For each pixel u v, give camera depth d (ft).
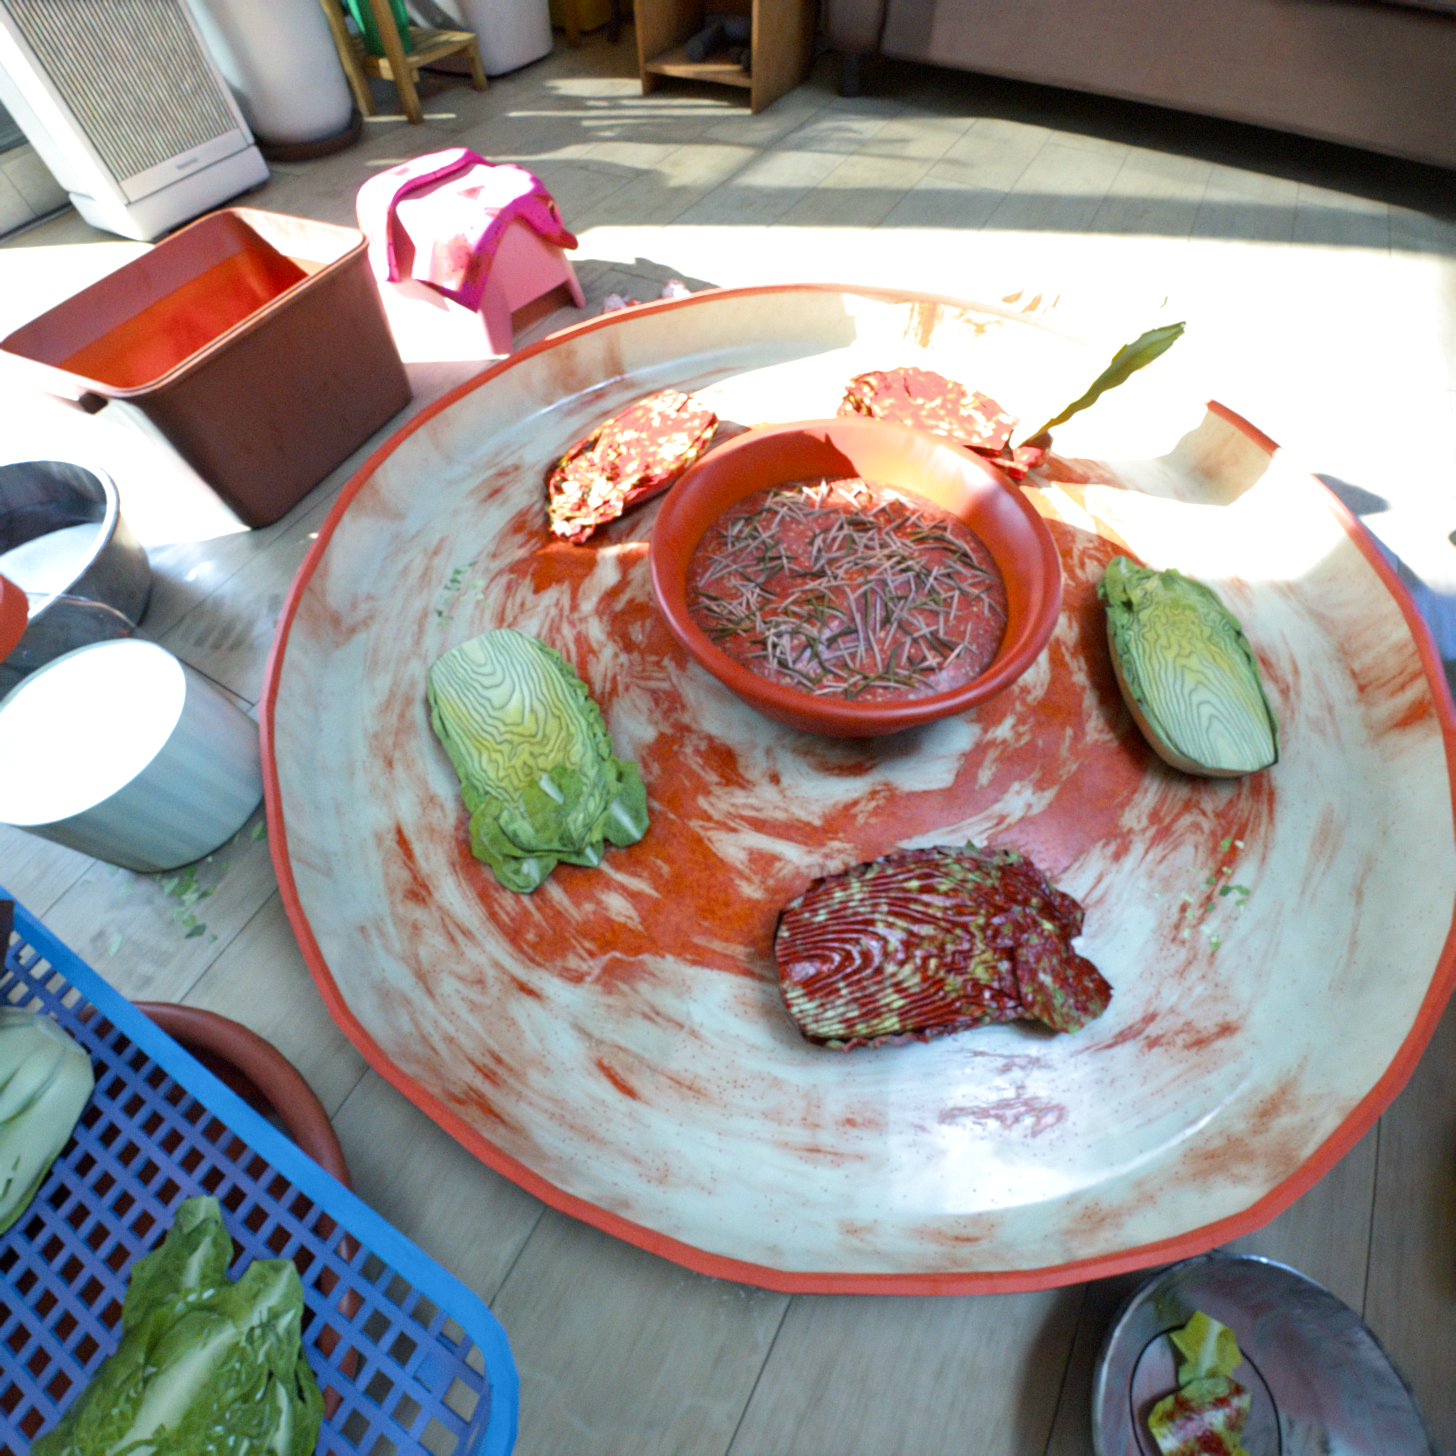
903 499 2.275
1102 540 2.530
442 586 2.457
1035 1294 1.397
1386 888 1.772
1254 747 1.909
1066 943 1.705
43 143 3.662
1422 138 3.674
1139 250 3.757
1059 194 4.149
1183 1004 1.681
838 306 3.060
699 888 1.862
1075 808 1.966
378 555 2.499
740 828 1.952
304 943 1.506
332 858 1.879
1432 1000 1.401
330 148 4.674
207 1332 1.002
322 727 2.112
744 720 2.140
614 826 1.914
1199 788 1.992
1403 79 3.536
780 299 3.040
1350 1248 1.415
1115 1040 1.642
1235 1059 1.611
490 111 5.084
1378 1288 1.375
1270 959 1.731
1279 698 2.152
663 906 1.838
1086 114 4.908
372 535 2.466
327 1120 1.285
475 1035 1.673
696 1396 1.322
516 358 2.721
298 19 4.097
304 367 2.489
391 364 2.861
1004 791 1.998
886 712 1.660
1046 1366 1.333
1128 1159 1.509
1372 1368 1.167
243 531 2.652
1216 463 2.601
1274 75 3.796
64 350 2.394
